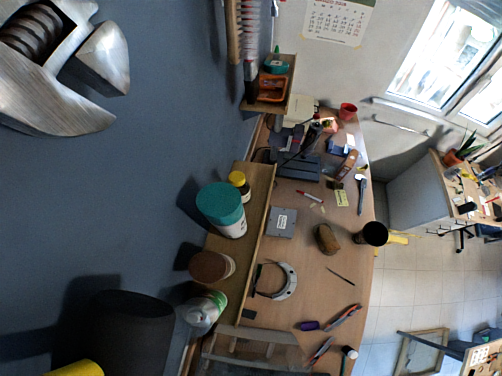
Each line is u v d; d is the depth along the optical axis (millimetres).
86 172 86
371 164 1561
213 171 321
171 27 101
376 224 570
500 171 985
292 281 534
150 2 69
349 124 983
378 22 485
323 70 843
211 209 197
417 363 819
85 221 91
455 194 886
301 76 918
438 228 1033
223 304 257
